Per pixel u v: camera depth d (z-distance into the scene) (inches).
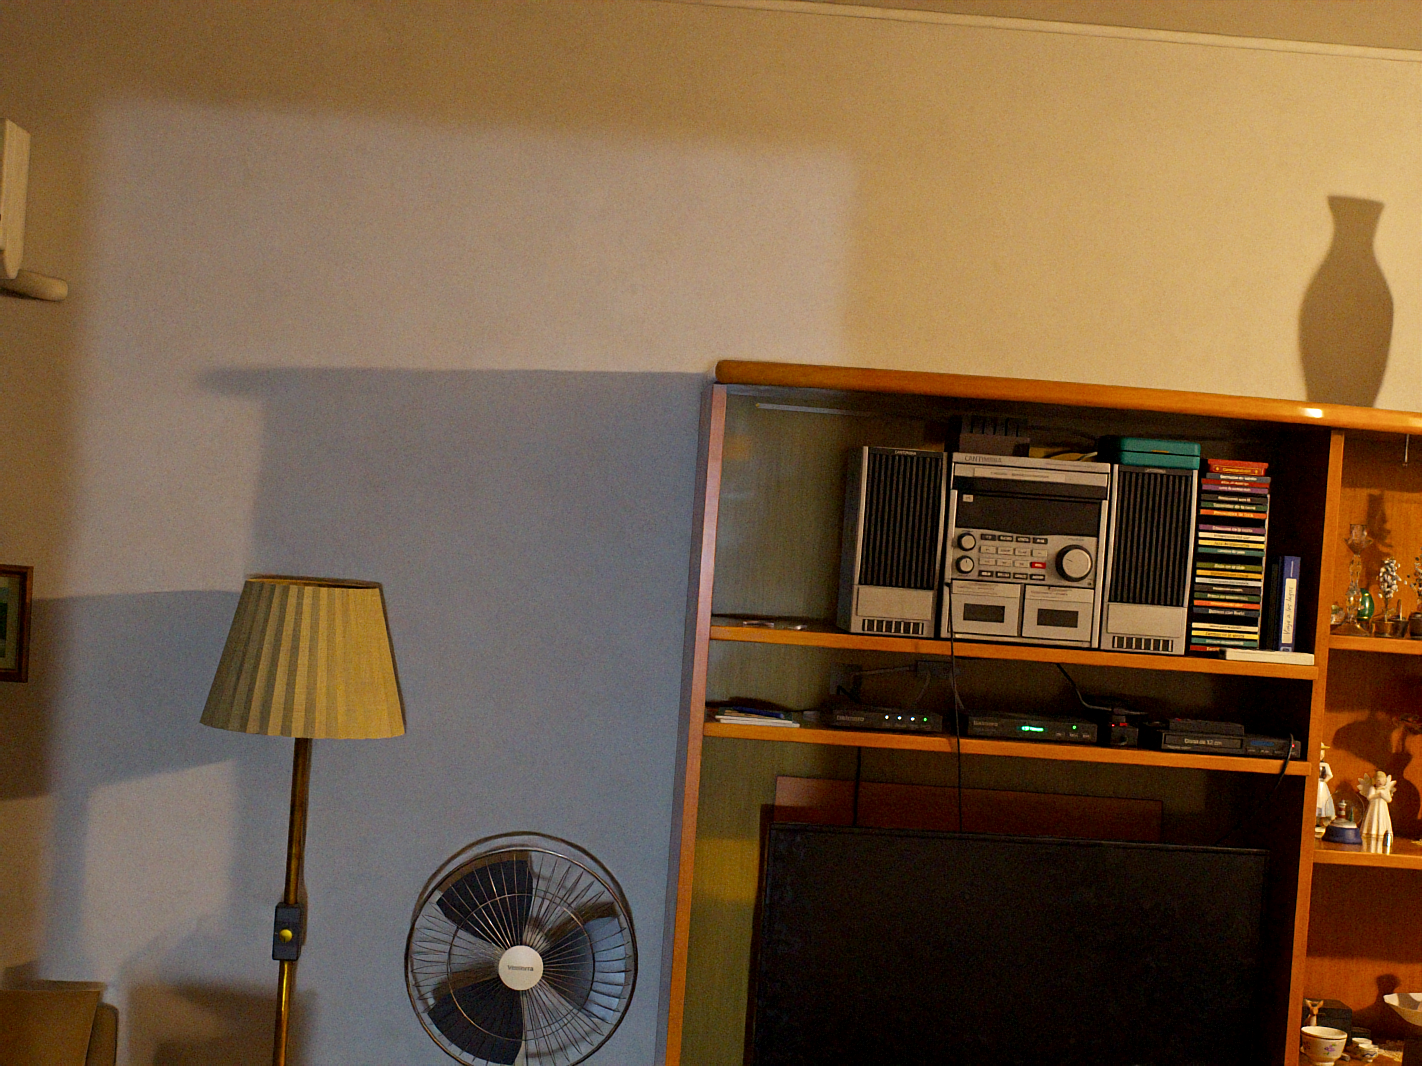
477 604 190.86
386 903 190.89
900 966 177.99
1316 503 180.72
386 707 179.26
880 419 190.74
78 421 189.17
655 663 191.59
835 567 190.76
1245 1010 181.49
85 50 188.74
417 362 190.33
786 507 190.50
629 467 191.25
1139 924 180.28
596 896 191.66
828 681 190.87
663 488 191.40
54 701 189.42
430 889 191.04
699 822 190.57
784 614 190.63
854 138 191.67
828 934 177.24
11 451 188.96
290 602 176.93
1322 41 192.35
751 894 190.85
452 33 190.06
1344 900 193.09
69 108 188.76
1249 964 181.45
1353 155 193.57
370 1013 190.97
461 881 180.04
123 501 189.43
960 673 191.28
